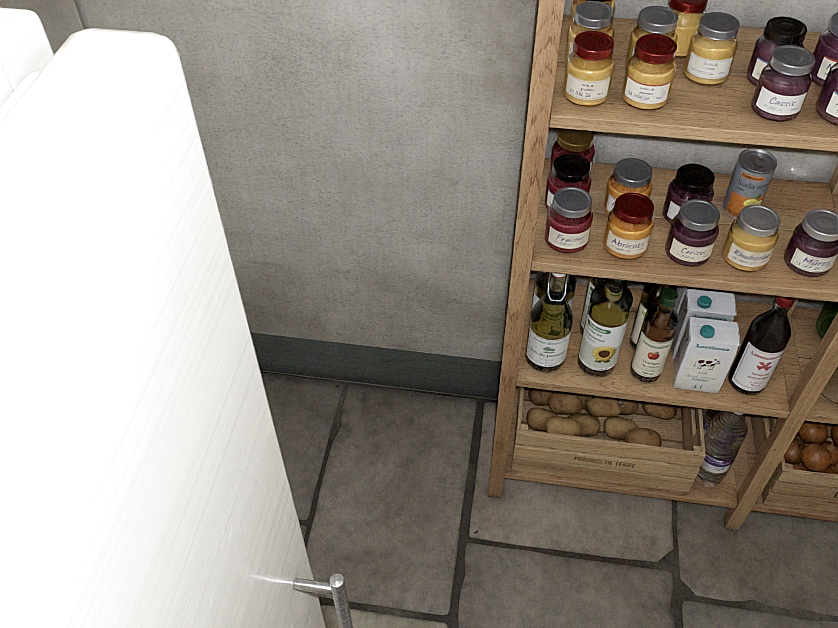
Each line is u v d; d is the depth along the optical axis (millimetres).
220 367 461
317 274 2043
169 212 372
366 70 1586
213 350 447
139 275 349
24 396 275
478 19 1471
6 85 350
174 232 380
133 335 350
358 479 2156
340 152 1745
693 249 1425
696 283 1451
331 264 2008
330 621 1915
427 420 2272
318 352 2283
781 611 1919
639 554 2011
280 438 2240
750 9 1381
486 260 1916
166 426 395
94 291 313
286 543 657
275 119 1707
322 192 1838
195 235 405
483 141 1667
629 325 1831
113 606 359
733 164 1614
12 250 274
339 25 1523
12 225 280
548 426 2020
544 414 2063
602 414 2046
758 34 1380
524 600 1941
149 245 356
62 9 1577
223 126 1743
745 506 1961
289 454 2207
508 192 1755
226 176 1847
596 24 1248
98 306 318
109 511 346
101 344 323
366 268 2000
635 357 1699
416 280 2004
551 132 1625
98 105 324
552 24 1130
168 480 405
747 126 1217
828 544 2023
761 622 1901
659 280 1459
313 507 2108
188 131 383
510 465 2038
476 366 2218
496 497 2116
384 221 1874
